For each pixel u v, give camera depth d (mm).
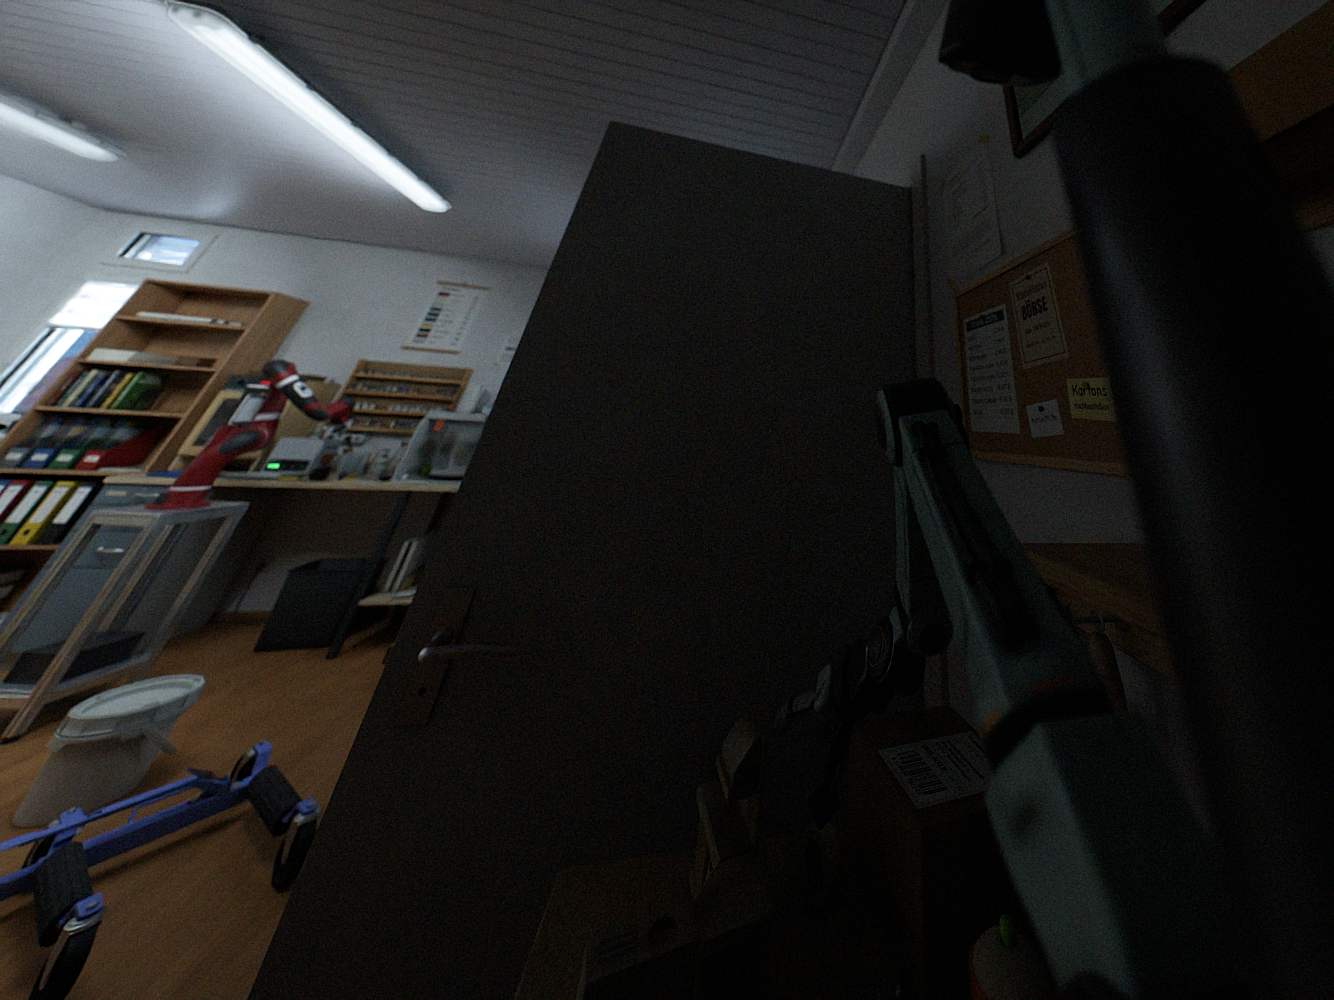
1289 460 77
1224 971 126
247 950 1134
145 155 2632
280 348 3422
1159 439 93
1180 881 137
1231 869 71
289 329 3467
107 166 2791
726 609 753
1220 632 76
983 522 257
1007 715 177
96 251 3375
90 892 1132
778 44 1603
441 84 1905
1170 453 90
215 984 1064
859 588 827
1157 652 415
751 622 756
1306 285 90
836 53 1625
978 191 933
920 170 1258
